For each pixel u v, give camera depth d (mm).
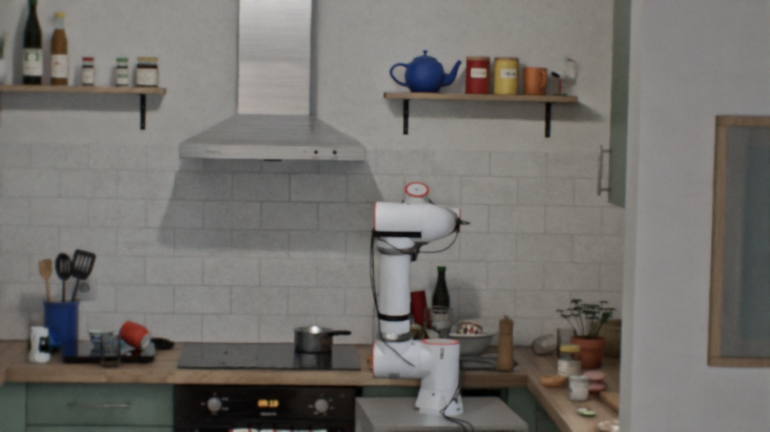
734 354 2890
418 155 6355
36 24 6160
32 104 6280
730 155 2865
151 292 6343
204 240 6339
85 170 6299
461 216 6379
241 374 5762
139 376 5745
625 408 2948
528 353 6271
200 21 6288
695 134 2873
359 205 6358
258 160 6327
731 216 2872
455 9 6331
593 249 6412
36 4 6163
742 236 2875
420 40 6333
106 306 6339
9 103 6276
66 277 6127
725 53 2866
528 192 6385
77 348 5991
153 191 6317
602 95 6380
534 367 5964
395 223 5353
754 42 2867
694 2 2857
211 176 6323
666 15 2857
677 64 2863
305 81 6065
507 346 5855
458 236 6384
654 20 2856
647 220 2880
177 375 5751
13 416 5773
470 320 6409
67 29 6267
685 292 2892
